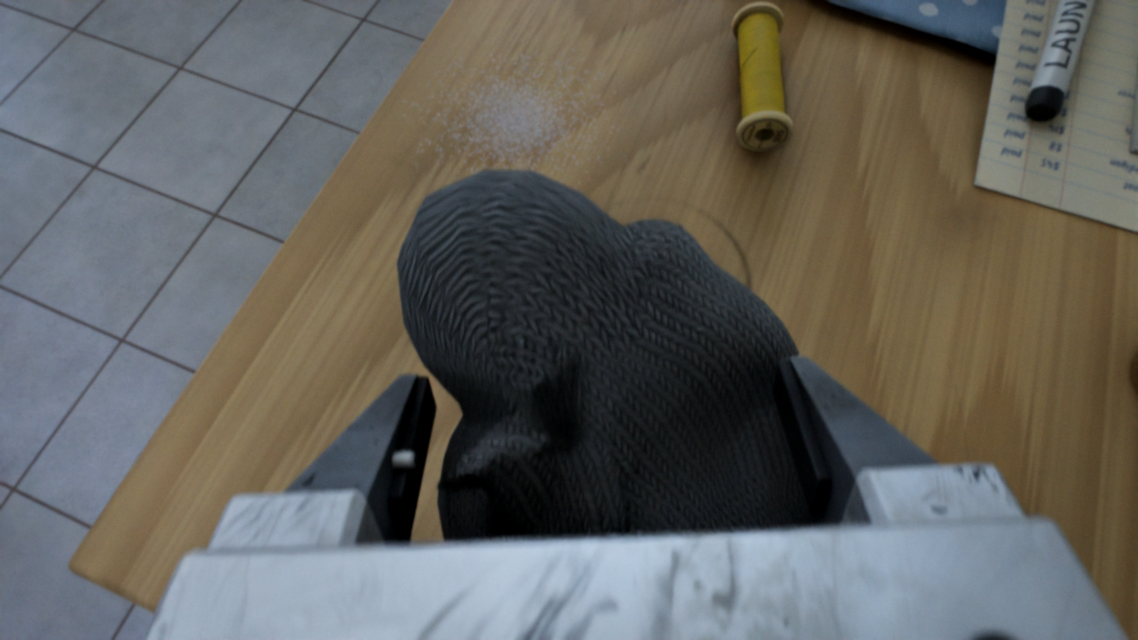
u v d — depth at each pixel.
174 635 0.062
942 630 0.059
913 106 0.263
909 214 0.242
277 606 0.064
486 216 0.110
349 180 0.237
